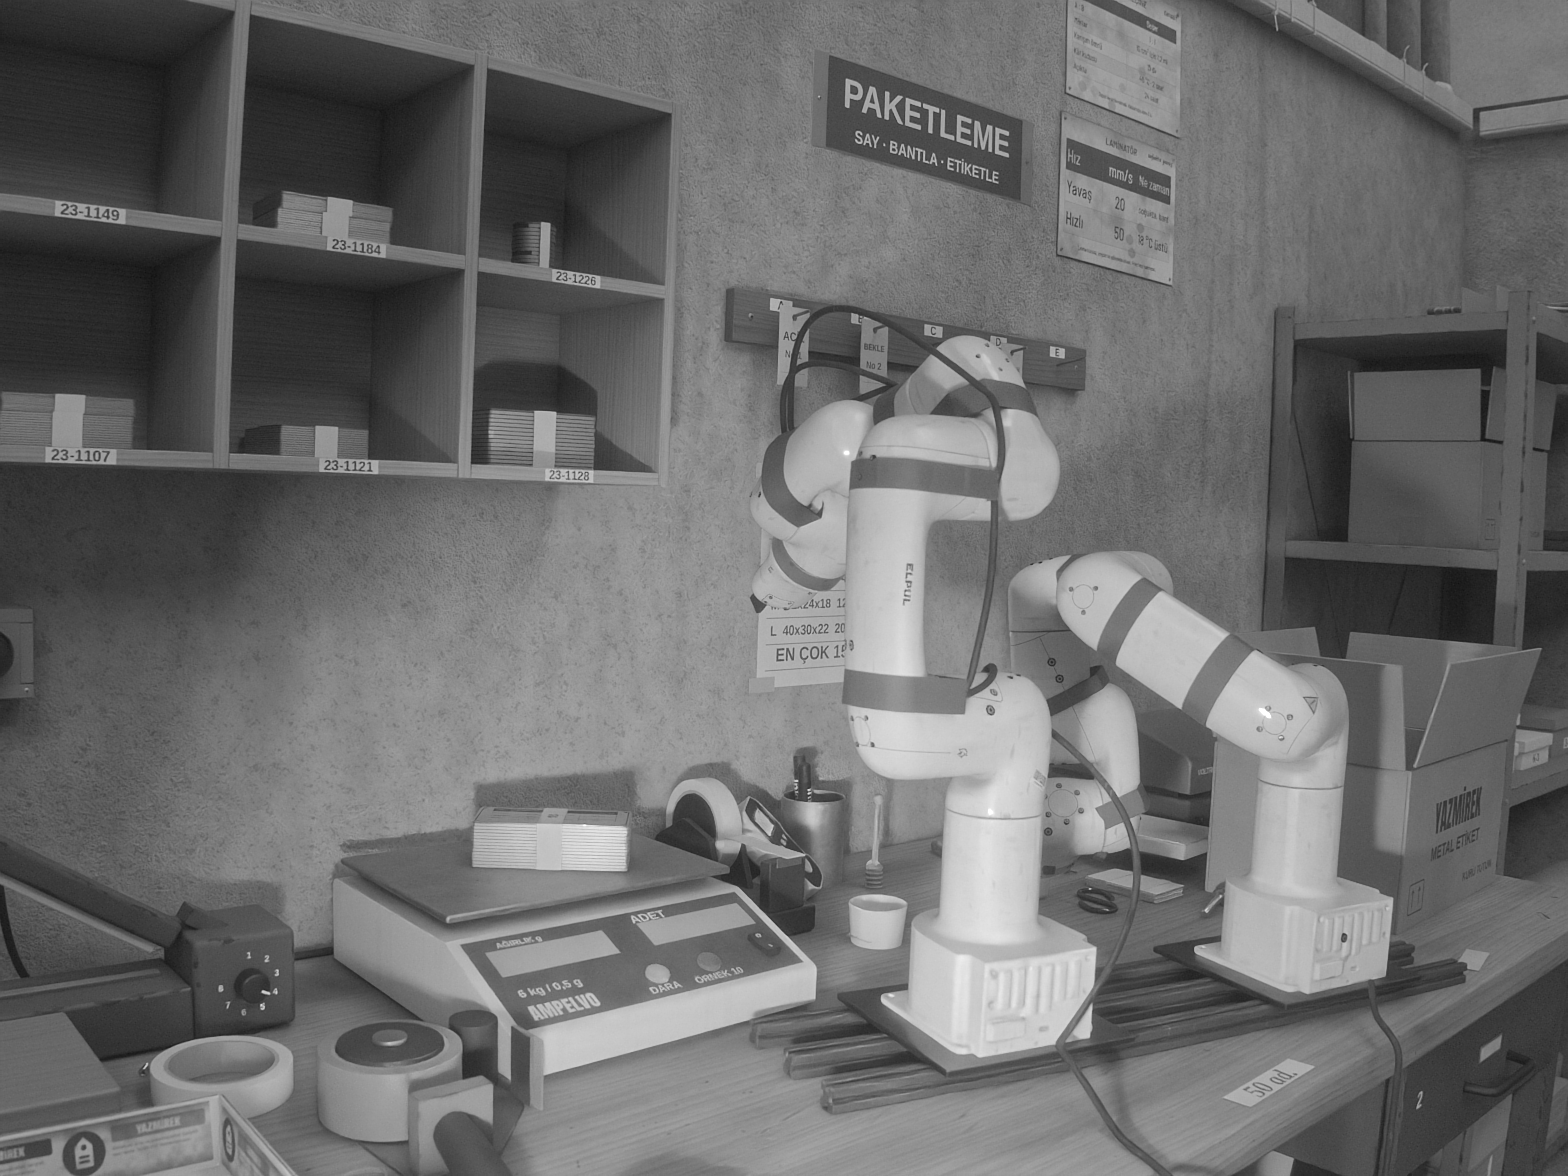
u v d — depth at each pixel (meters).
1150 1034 1.085
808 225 1.622
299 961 1.231
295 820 1.250
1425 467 2.244
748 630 1.600
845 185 1.657
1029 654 1.342
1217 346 2.232
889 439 1.008
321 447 1.105
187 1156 0.818
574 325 1.378
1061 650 1.333
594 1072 1.022
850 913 1.366
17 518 1.072
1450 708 1.417
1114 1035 1.060
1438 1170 2.160
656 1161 0.882
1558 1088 2.462
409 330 1.204
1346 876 1.456
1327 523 2.525
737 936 1.178
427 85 1.173
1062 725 1.331
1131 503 2.092
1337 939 1.166
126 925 1.003
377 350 1.255
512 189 1.353
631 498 1.480
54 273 1.073
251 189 1.179
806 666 1.664
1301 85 2.385
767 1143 0.915
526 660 1.406
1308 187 2.415
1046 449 1.064
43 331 1.071
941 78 1.758
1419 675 1.723
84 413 0.976
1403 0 2.776
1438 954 1.347
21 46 1.039
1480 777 1.559
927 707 1.003
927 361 1.117
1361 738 1.433
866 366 1.644
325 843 1.271
